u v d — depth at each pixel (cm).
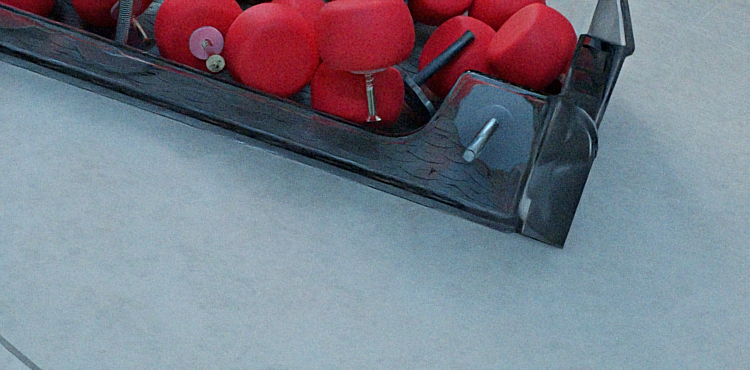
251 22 54.3
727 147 65.7
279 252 49.9
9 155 51.3
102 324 44.3
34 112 54.3
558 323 50.1
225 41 55.2
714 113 68.7
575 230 56.0
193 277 47.5
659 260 55.5
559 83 61.3
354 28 51.6
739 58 75.6
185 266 47.9
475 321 49.1
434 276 50.9
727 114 68.9
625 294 52.8
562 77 58.9
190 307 46.1
